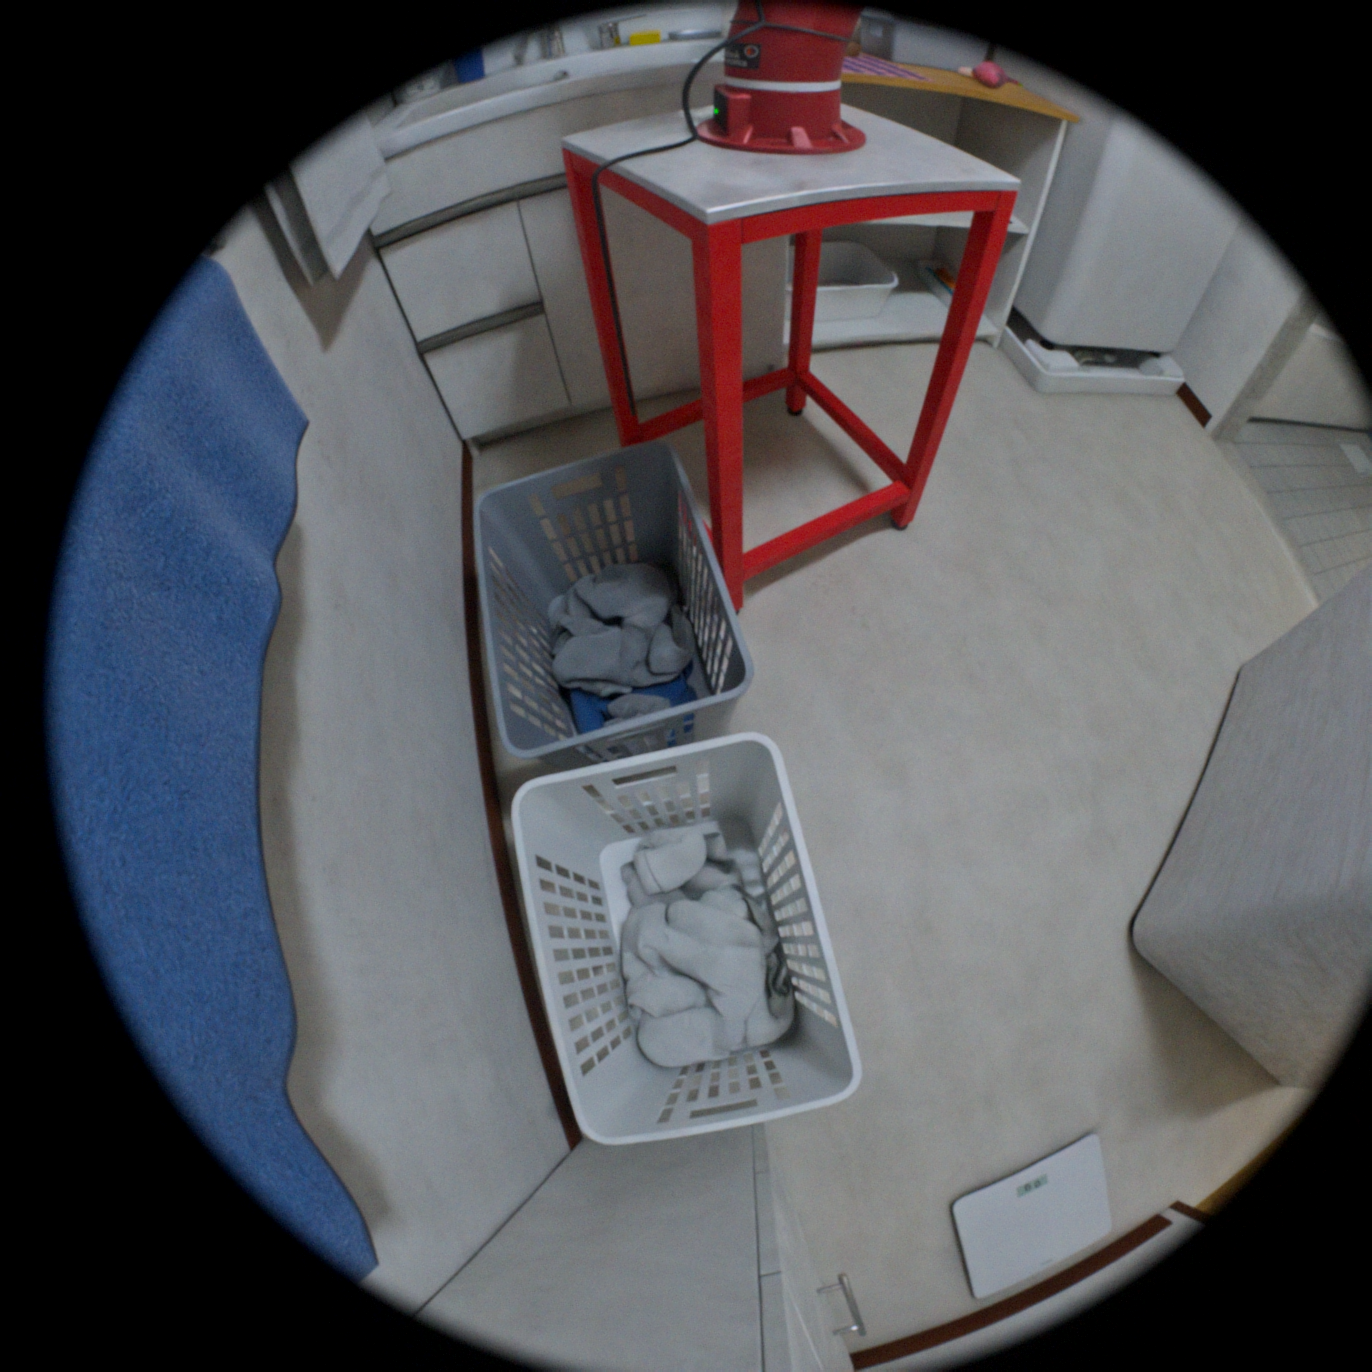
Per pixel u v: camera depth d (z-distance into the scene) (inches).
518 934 35.48
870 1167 30.87
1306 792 23.72
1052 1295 23.35
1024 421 53.12
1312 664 29.56
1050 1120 31.27
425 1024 20.87
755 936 33.49
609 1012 30.97
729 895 35.60
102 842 5.65
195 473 9.61
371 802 22.88
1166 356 54.59
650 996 33.02
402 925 22.26
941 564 46.55
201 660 9.79
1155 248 37.41
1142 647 44.07
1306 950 19.22
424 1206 14.14
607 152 19.73
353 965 17.53
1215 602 45.92
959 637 44.23
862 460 50.42
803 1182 30.60
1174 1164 28.30
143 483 7.49
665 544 44.00
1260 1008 25.59
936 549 47.06
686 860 35.98
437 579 37.78
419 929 23.65
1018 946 36.12
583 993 35.39
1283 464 54.57
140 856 6.55
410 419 35.79
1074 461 51.38
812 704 42.38
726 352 23.06
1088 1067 32.52
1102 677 43.08
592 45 28.63
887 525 47.85
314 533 21.67
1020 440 52.05
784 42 14.12
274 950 9.58
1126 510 49.38
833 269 56.46
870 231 56.32
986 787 40.14
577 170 22.60
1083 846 38.42
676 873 35.94
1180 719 41.75
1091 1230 26.31
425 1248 12.59
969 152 43.31
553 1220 18.46
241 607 11.36
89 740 5.75
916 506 45.09
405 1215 12.86
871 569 46.30
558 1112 30.36
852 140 19.30
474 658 42.01
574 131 25.62
